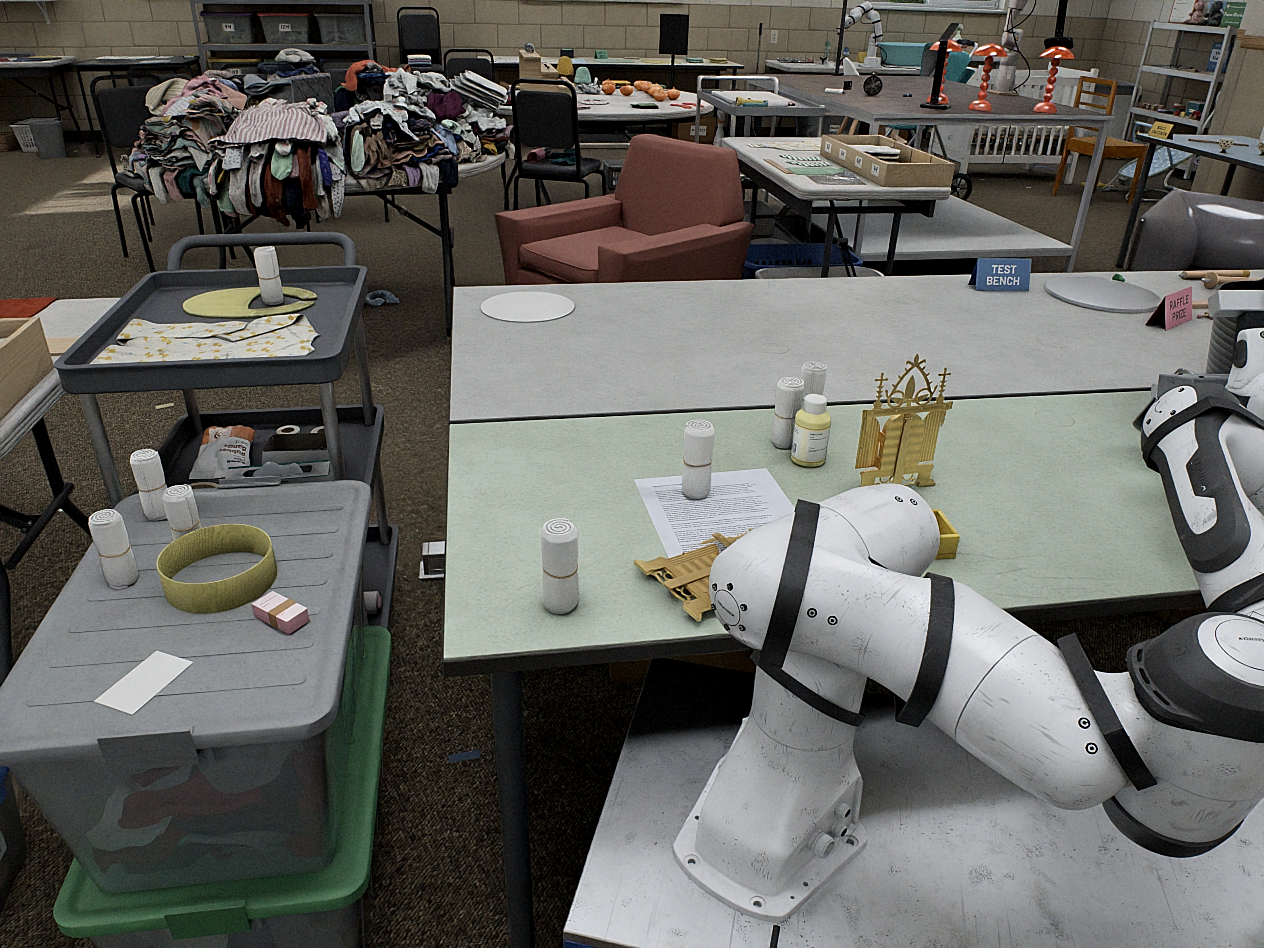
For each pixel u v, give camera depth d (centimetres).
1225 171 519.7
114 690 107.9
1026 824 99.3
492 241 535.7
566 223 376.7
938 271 503.5
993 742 67.5
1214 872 94.0
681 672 120.2
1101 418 158.3
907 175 334.6
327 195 317.2
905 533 83.2
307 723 104.1
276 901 118.2
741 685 118.2
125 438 302.2
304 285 193.1
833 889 91.7
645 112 506.7
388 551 222.1
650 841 96.4
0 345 149.8
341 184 317.9
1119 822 71.4
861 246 445.3
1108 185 720.4
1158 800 66.7
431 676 203.7
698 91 494.5
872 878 92.9
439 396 338.1
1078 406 162.6
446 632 102.6
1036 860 95.2
